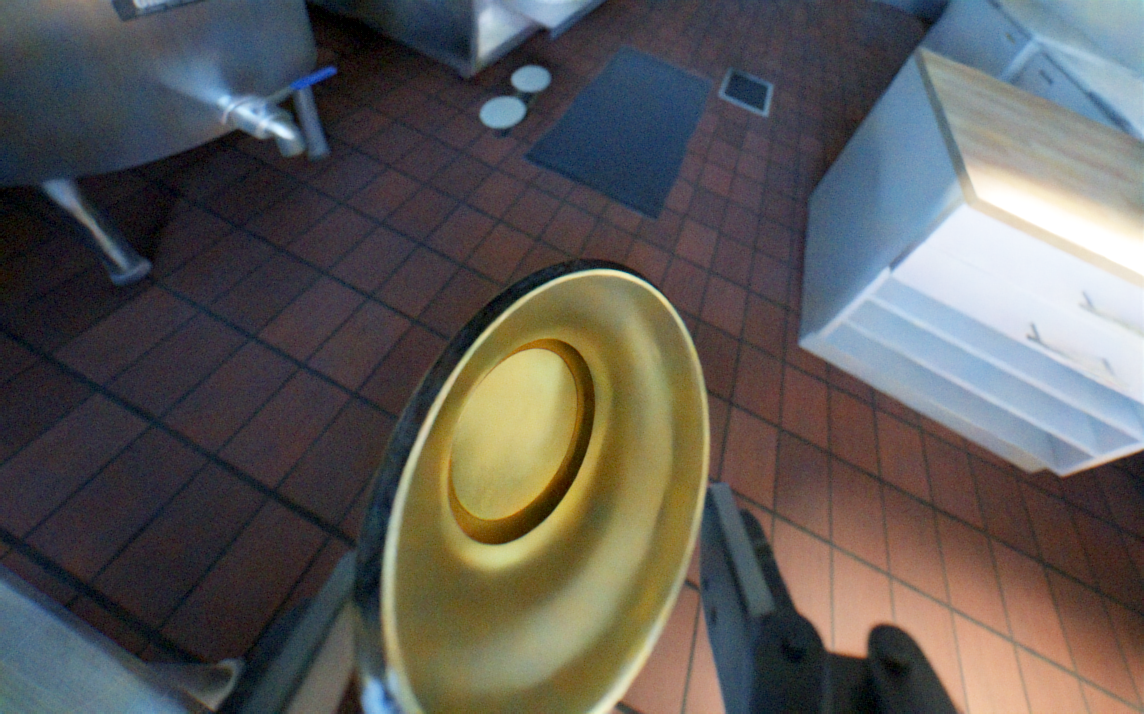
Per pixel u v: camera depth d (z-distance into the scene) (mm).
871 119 1445
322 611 75
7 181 687
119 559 654
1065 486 1134
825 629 805
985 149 907
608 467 132
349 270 1058
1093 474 1181
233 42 821
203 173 1143
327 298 998
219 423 794
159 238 998
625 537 113
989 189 787
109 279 913
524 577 110
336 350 927
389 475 83
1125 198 911
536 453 155
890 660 69
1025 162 912
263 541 704
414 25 1578
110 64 680
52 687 215
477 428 152
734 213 1566
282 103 1388
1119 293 761
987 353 971
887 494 1006
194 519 702
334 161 1278
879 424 1125
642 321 145
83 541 657
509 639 96
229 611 646
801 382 1154
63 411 753
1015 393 1045
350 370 907
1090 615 934
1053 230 741
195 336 880
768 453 1003
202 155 1180
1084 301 792
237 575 672
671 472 119
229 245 1027
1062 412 1041
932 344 1088
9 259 893
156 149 785
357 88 1527
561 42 2139
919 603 871
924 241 860
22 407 743
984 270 837
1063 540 1033
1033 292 821
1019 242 784
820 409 1113
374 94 1528
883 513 974
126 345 841
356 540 732
